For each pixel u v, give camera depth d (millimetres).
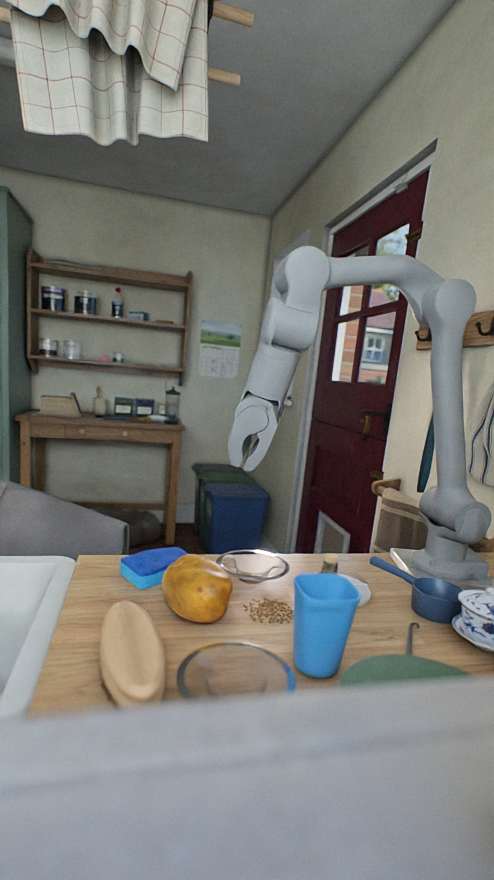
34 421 2709
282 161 2425
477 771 142
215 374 3409
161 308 3226
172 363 3323
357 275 636
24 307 2838
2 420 2612
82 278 3045
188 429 3452
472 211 1251
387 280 653
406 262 644
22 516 1515
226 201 3047
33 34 786
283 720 155
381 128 1774
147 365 3062
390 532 1405
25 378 2952
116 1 768
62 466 3298
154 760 136
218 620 576
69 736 141
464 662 533
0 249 2434
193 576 540
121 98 836
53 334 3102
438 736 157
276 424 683
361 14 1456
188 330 3300
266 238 3288
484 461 1089
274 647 528
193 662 487
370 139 1857
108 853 109
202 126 869
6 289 2479
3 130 2392
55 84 809
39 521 1477
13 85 1998
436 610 614
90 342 3166
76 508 1496
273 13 1480
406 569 760
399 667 402
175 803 122
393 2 1406
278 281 641
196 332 3316
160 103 852
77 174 2837
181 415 3418
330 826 120
